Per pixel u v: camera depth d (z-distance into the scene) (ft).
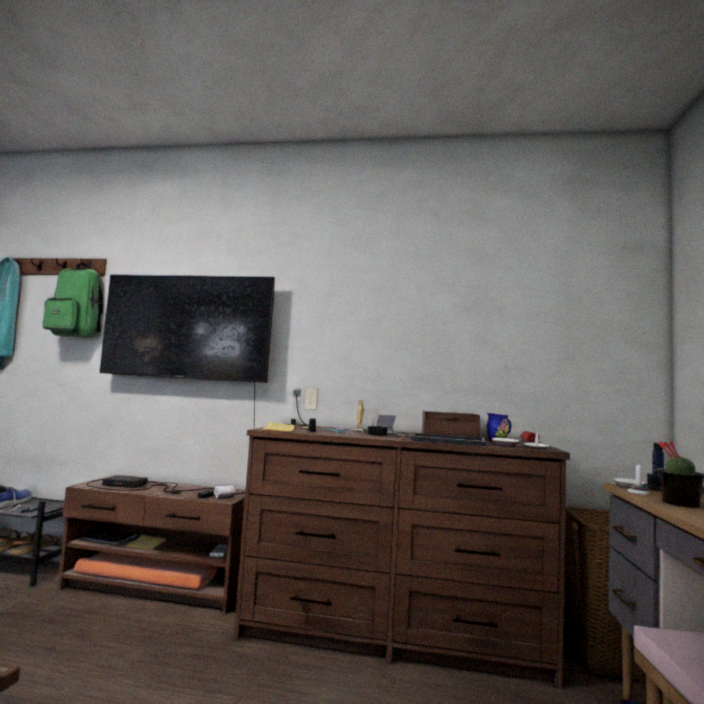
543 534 5.553
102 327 8.541
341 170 8.101
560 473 5.618
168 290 7.992
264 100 7.144
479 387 7.348
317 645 5.962
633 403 6.961
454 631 5.625
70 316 7.887
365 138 8.049
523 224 7.499
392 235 7.832
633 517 4.741
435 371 7.484
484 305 7.467
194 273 8.352
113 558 7.525
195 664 5.424
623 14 5.190
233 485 7.829
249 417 7.907
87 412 8.411
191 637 6.005
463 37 5.670
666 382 6.917
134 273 8.549
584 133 7.492
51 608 6.529
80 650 5.558
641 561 4.524
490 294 7.469
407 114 7.294
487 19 5.379
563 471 5.589
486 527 5.665
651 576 4.315
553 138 7.564
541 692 5.262
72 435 8.412
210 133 8.165
